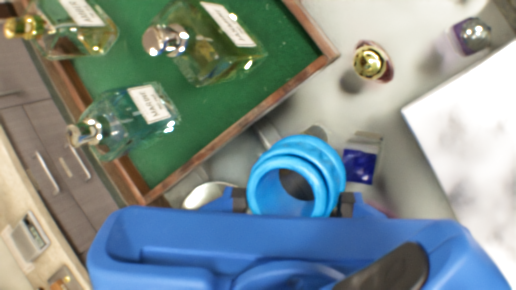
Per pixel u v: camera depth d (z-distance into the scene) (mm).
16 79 1170
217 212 222
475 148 229
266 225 209
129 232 199
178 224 208
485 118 222
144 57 307
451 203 241
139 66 310
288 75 270
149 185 331
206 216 216
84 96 328
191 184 338
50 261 991
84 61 330
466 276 85
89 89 334
